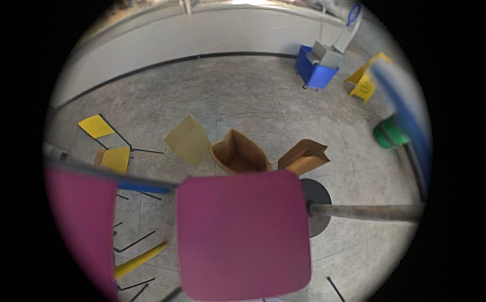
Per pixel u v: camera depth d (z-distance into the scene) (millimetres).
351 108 1035
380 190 689
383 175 737
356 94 1059
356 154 822
